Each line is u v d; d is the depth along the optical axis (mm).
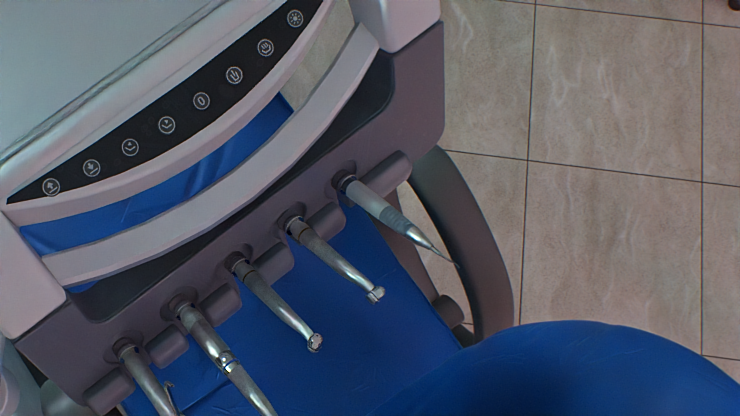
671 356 703
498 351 867
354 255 1087
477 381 843
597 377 732
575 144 1610
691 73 1637
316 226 677
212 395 1059
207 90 538
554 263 1561
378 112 648
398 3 573
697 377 669
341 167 669
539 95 1633
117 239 580
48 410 896
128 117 531
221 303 666
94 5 542
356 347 1066
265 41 542
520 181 1597
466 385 850
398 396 930
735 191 1584
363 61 605
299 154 595
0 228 516
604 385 718
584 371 749
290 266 685
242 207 600
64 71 533
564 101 1629
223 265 662
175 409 544
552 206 1585
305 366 1062
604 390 714
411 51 614
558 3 1674
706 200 1581
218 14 535
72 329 594
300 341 1069
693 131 1611
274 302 615
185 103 536
